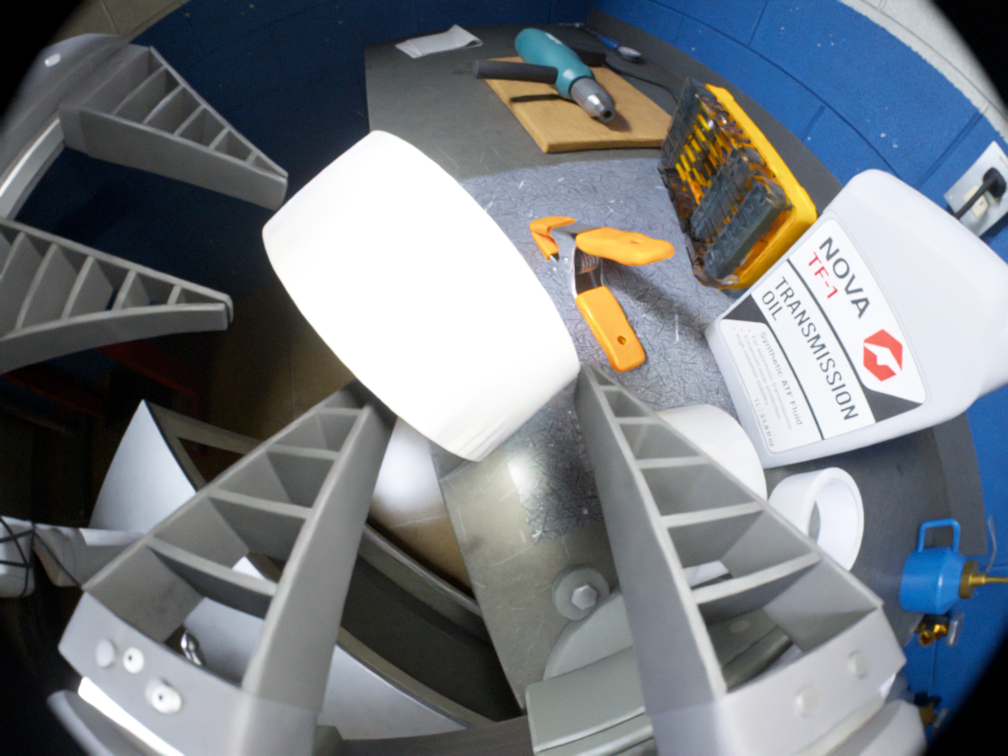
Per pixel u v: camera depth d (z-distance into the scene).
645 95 0.461
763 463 0.217
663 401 0.251
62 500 0.799
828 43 0.191
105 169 0.438
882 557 0.189
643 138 0.366
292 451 0.055
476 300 0.063
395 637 0.653
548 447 0.238
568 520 0.219
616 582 0.205
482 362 0.068
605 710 0.111
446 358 0.064
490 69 0.324
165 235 0.798
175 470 0.380
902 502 0.209
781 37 0.257
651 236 0.314
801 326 0.163
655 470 0.059
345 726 0.265
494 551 0.213
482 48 0.535
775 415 0.200
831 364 0.144
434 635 0.662
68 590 0.590
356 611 0.672
